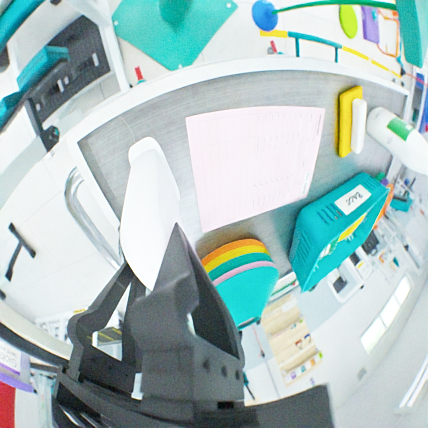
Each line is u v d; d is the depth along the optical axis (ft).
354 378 4.716
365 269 5.982
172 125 0.507
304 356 6.643
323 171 0.864
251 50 2.492
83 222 0.622
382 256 8.254
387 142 0.598
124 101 0.379
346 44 2.437
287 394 5.674
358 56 2.654
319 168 0.838
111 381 0.193
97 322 0.226
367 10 1.407
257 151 0.661
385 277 7.285
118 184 0.558
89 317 0.216
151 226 0.289
